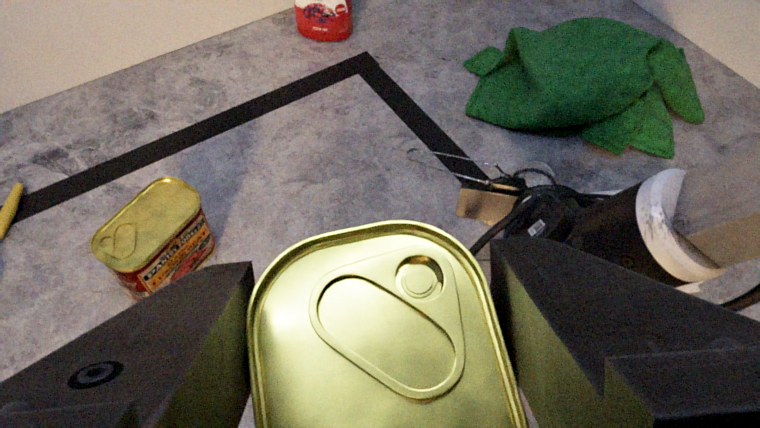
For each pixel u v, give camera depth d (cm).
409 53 77.3
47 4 63.1
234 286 12.5
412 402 12.5
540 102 66.6
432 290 13.5
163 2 70.6
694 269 27.0
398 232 14.2
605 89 62.7
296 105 71.1
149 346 10.0
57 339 52.9
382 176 65.0
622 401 6.7
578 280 11.3
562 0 85.1
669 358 7.0
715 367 6.7
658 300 10.1
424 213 62.2
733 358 6.9
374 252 14.0
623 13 83.7
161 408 8.1
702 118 70.6
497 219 49.2
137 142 66.9
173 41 75.2
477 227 61.3
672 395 6.3
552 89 65.4
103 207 61.5
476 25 81.1
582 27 71.3
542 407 10.5
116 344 10.3
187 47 76.8
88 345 10.3
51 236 59.3
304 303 13.5
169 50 75.9
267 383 12.8
